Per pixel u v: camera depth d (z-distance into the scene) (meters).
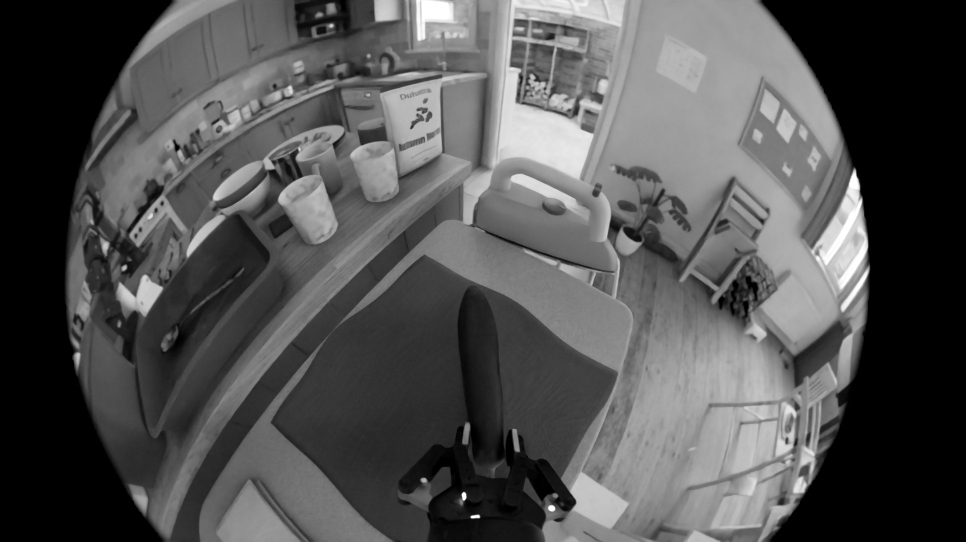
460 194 0.573
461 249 0.398
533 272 0.374
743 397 0.845
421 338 0.306
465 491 0.123
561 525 0.642
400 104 0.356
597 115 3.419
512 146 2.565
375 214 0.404
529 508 0.116
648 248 1.661
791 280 0.727
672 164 1.207
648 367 1.098
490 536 0.077
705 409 0.882
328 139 0.574
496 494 0.129
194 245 0.329
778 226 0.743
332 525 0.152
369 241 0.367
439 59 1.581
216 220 0.370
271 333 0.264
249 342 0.251
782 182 0.562
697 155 1.030
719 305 1.304
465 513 0.110
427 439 0.232
